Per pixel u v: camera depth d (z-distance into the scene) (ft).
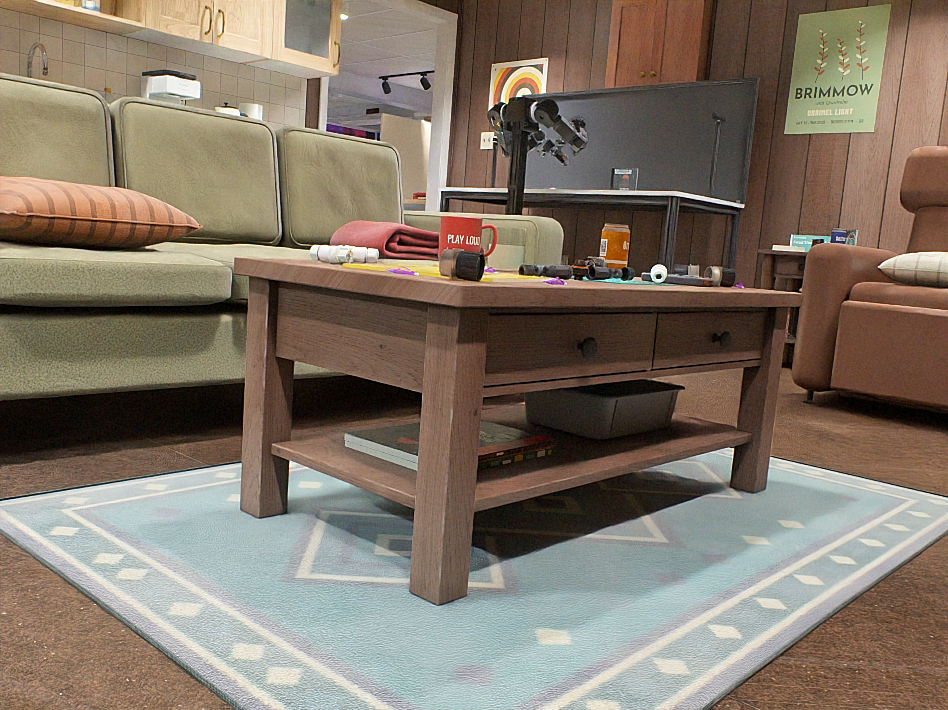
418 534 3.898
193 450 6.222
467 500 3.875
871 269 10.618
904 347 9.490
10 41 13.342
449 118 20.263
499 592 4.048
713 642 3.688
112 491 5.094
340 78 30.488
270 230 8.630
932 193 11.142
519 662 3.379
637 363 4.857
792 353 15.086
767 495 6.127
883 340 9.637
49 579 3.855
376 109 37.536
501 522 5.073
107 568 3.980
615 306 4.396
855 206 14.272
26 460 5.656
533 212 18.950
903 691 3.423
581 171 17.355
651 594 4.164
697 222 16.251
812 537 5.246
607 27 17.421
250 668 3.178
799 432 8.676
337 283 4.112
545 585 4.175
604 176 16.990
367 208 9.519
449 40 19.949
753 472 6.129
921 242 11.167
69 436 6.347
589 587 4.193
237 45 14.997
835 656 3.688
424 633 3.567
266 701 2.964
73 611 3.563
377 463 4.543
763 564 4.705
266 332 4.666
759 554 4.863
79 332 5.618
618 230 6.527
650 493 5.948
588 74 17.789
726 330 5.583
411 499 4.018
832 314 10.167
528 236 8.867
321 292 4.417
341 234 8.583
